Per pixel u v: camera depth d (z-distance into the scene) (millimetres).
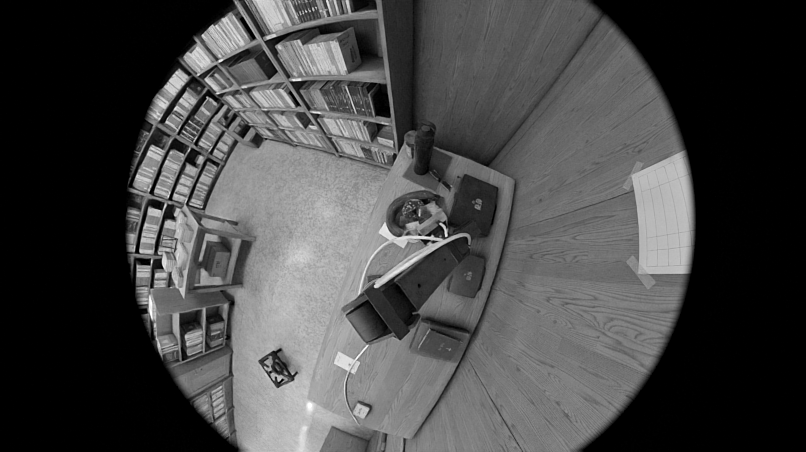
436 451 275
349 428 961
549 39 301
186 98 675
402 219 645
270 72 638
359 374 527
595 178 256
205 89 876
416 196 635
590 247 239
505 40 401
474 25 392
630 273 131
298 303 1300
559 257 329
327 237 1440
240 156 1710
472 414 300
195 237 700
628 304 116
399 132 993
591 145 273
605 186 224
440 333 524
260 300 1287
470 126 1003
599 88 217
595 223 240
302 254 1404
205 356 732
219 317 1051
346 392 500
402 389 511
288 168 1615
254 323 1222
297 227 1462
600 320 156
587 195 278
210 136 1262
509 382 276
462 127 1044
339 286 1345
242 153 1720
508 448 134
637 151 137
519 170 715
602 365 108
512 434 157
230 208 1524
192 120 894
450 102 876
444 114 992
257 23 274
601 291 179
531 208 535
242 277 1335
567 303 250
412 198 636
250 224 1473
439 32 475
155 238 725
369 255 642
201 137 1144
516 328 374
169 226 942
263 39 358
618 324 119
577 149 330
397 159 733
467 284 576
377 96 789
